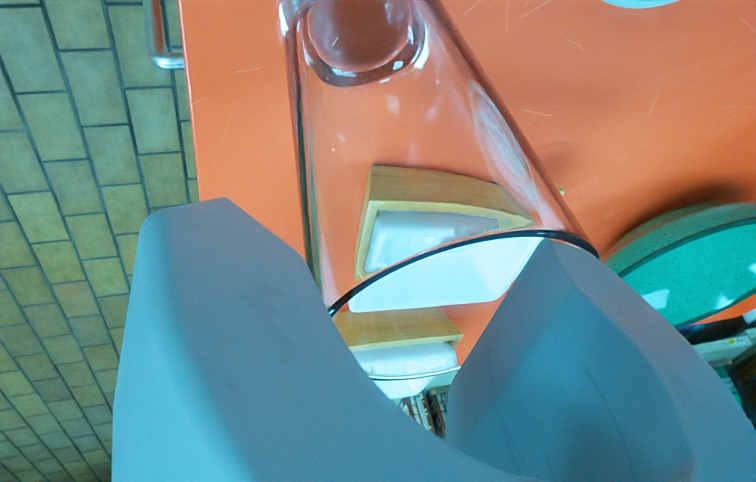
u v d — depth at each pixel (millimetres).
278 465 77
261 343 93
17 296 1879
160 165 1579
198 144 324
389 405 90
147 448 101
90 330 2127
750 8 337
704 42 351
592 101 369
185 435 85
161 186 1642
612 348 127
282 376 89
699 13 331
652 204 486
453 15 295
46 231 1678
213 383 85
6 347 2091
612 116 385
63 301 1955
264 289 104
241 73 294
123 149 1508
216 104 305
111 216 1690
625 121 392
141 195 1651
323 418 85
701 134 424
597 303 133
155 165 1575
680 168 453
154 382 95
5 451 2766
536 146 392
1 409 2438
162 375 91
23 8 1170
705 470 101
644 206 485
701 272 558
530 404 148
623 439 121
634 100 378
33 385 2343
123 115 1426
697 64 364
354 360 95
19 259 1745
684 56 356
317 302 104
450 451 87
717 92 390
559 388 140
